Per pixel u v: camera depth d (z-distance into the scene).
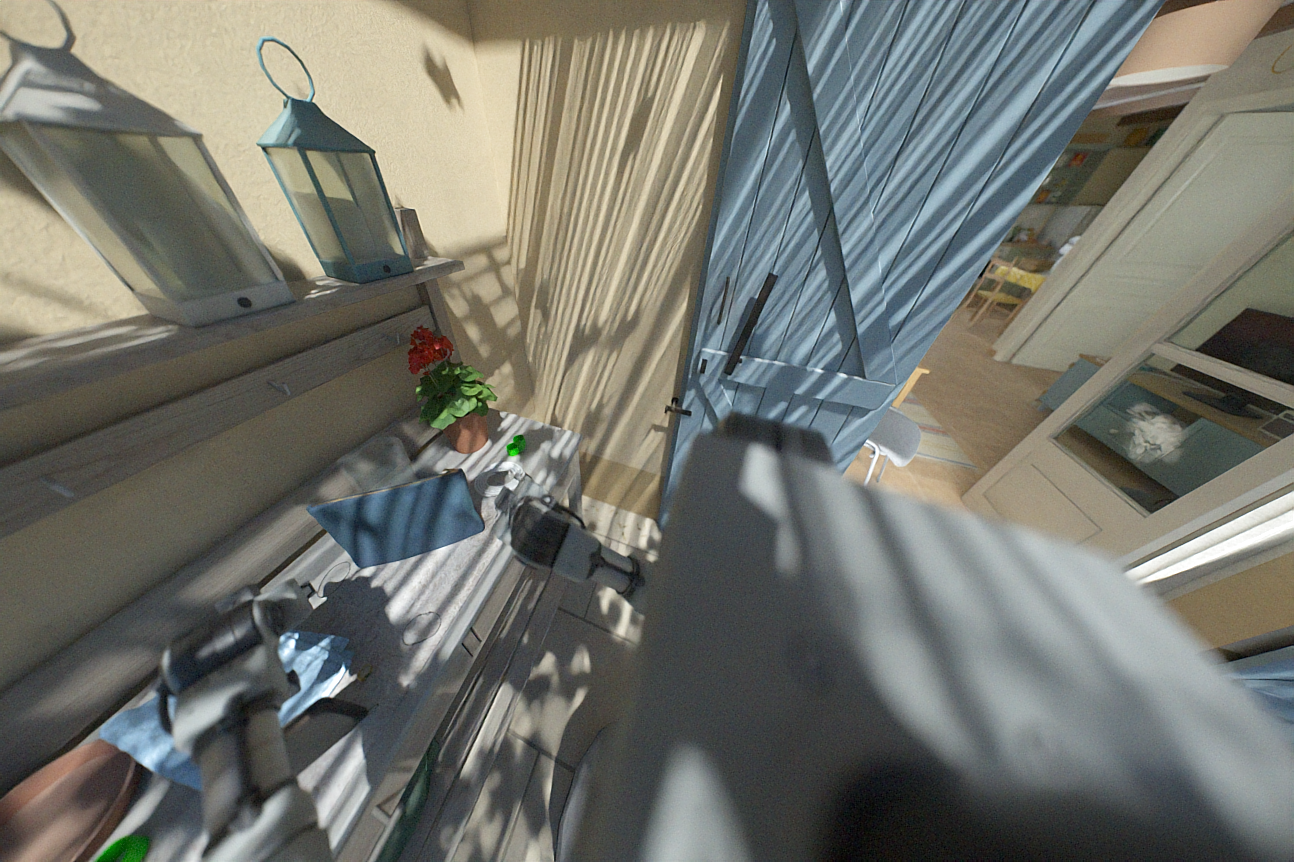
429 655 0.509
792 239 0.787
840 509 0.131
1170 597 1.124
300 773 0.405
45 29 0.339
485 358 1.146
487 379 1.180
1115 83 1.832
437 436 0.993
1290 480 0.919
